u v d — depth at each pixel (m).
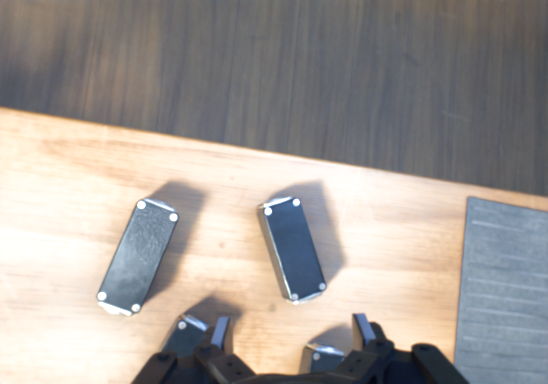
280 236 0.465
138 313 0.452
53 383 0.427
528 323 0.570
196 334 0.435
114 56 1.371
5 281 0.424
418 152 1.622
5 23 1.299
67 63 1.334
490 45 1.746
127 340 0.448
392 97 1.613
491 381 0.549
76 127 0.451
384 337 0.248
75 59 1.341
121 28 1.384
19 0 1.314
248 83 1.476
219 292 0.475
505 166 1.717
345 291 0.512
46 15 1.330
